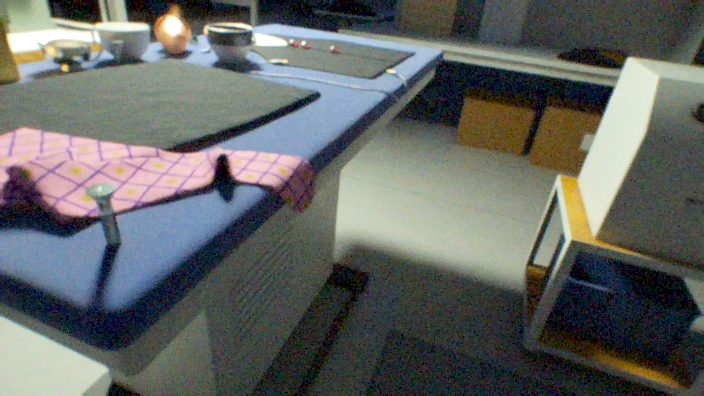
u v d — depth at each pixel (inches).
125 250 12.95
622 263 57.81
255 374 44.15
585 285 49.20
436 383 49.69
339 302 60.77
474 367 52.25
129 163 16.99
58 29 68.34
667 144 37.87
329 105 28.44
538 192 99.55
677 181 38.93
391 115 38.07
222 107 24.75
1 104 22.12
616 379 52.94
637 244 42.91
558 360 54.86
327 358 51.88
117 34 31.99
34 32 64.48
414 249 74.22
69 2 105.37
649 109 38.29
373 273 67.30
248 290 37.44
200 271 13.58
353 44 51.60
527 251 76.90
